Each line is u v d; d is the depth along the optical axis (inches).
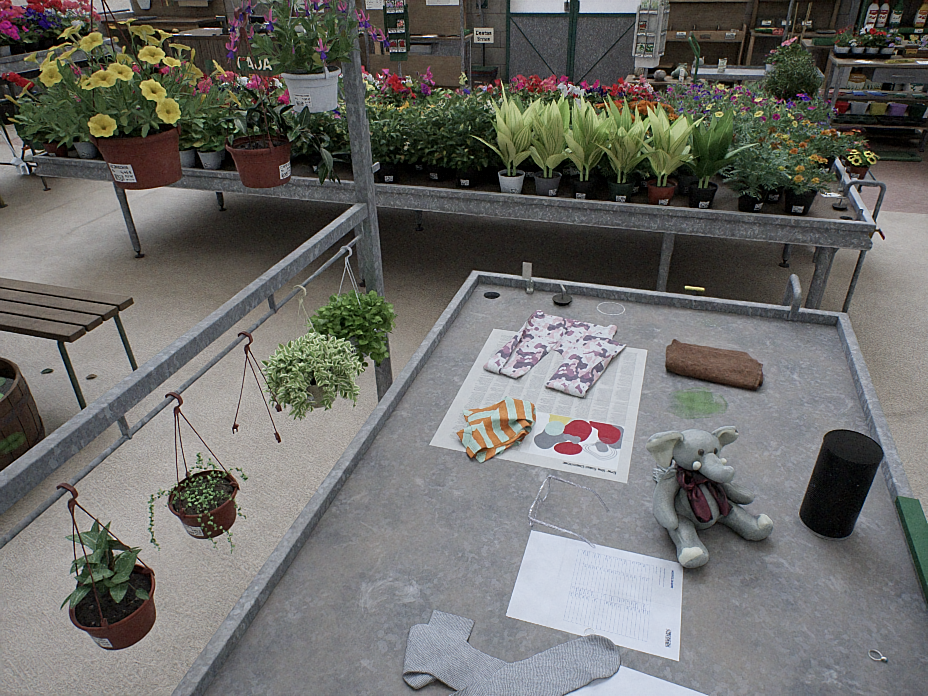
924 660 42.99
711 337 78.06
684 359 71.69
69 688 72.50
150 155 41.99
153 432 110.58
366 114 72.87
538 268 162.26
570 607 46.96
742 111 154.05
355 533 53.35
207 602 81.57
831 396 67.60
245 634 45.75
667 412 65.96
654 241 175.05
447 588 48.60
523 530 53.20
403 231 185.25
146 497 97.48
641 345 76.90
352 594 48.35
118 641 45.97
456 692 41.37
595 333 79.30
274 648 44.79
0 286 120.10
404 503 56.08
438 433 63.96
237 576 84.83
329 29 61.15
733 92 179.57
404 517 54.71
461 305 85.48
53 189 225.53
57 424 113.09
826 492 50.06
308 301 150.06
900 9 272.23
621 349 75.50
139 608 45.51
